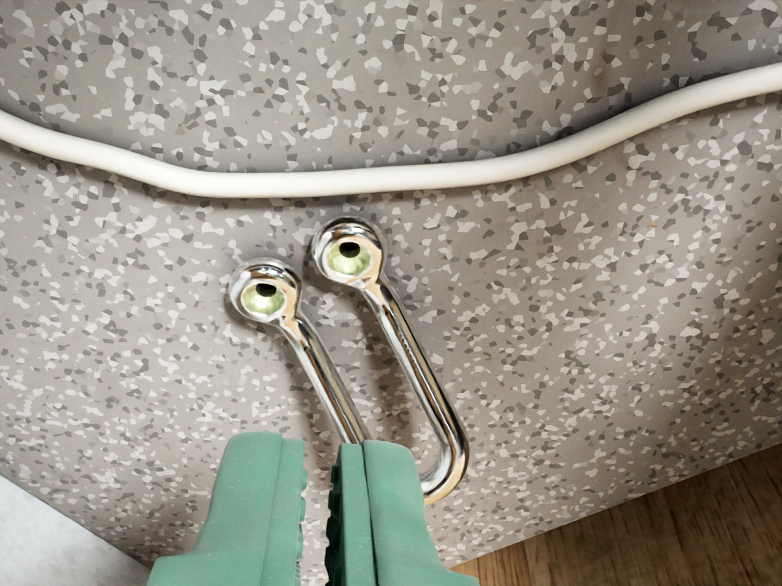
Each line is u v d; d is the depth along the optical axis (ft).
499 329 0.693
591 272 0.655
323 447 0.788
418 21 0.516
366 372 0.722
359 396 0.742
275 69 0.534
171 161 0.577
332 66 0.534
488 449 0.797
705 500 0.971
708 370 0.733
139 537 0.877
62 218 0.606
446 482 0.657
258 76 0.537
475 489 0.839
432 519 0.871
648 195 0.608
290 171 0.585
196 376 0.719
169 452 0.786
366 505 0.296
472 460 0.808
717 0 0.513
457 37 0.524
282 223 0.615
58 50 0.522
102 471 0.802
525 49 0.530
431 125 0.565
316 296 0.663
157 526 0.865
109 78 0.535
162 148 0.570
